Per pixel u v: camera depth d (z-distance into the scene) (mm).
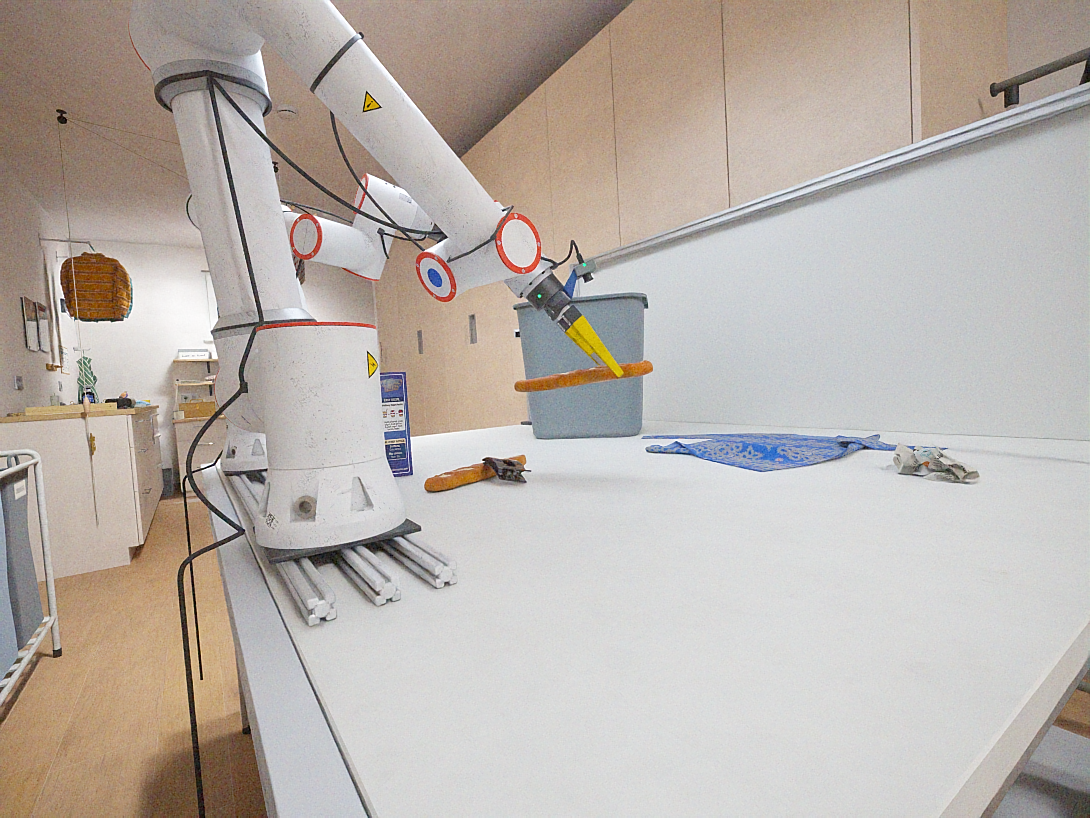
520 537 571
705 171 1711
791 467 862
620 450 1175
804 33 1413
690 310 1674
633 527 584
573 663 314
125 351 5218
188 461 532
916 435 1141
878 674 286
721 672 296
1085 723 1309
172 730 1493
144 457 3563
